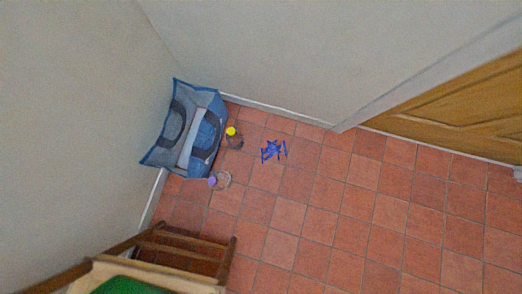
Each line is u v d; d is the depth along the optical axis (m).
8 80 0.347
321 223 0.969
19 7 0.338
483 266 0.939
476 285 0.925
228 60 0.692
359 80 0.585
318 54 0.528
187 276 0.534
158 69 0.708
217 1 0.456
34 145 0.407
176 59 0.801
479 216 0.976
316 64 0.571
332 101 0.759
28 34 0.355
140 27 0.575
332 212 0.980
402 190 0.997
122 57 0.543
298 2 0.399
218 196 0.995
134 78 0.607
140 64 0.615
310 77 0.645
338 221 0.972
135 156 0.722
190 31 0.594
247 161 1.027
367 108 0.700
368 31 0.418
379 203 0.985
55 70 0.403
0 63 0.334
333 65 0.553
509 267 0.938
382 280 0.925
